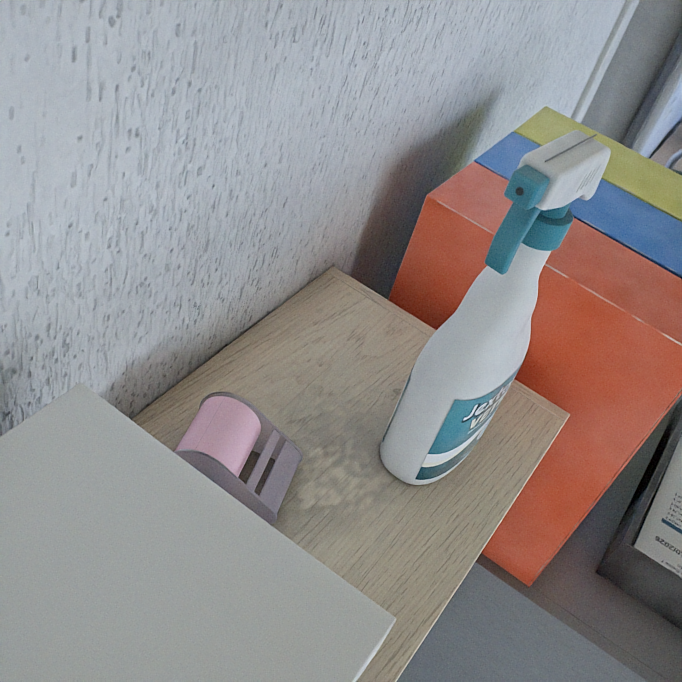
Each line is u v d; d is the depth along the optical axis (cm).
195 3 38.0
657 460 96.8
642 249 71.0
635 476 100.5
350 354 66.0
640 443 68.7
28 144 34.0
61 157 36.2
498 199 71.1
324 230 67.8
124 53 35.9
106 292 45.4
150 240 46.3
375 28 55.1
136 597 34.3
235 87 44.9
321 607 36.0
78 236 40.4
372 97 61.1
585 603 85.4
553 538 79.8
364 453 59.0
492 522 57.2
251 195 53.5
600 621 84.2
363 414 61.6
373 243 80.7
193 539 36.9
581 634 82.5
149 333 52.2
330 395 62.2
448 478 59.1
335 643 35.0
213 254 53.6
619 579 87.0
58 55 32.7
